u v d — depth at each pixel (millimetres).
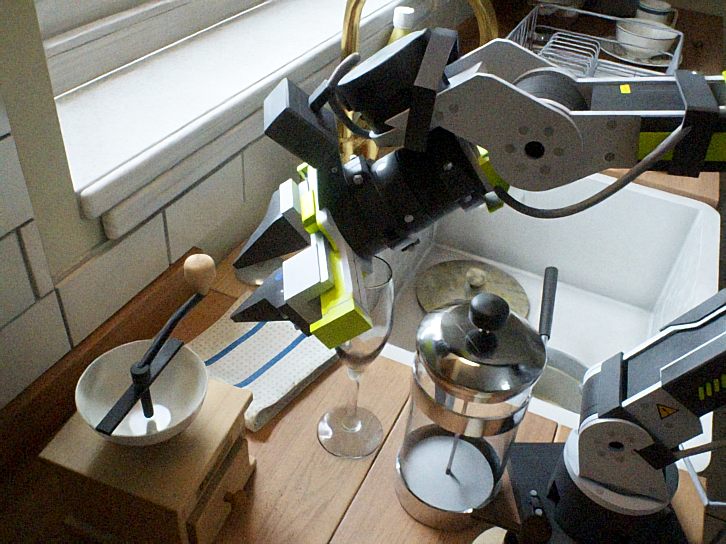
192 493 482
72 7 741
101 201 598
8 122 483
